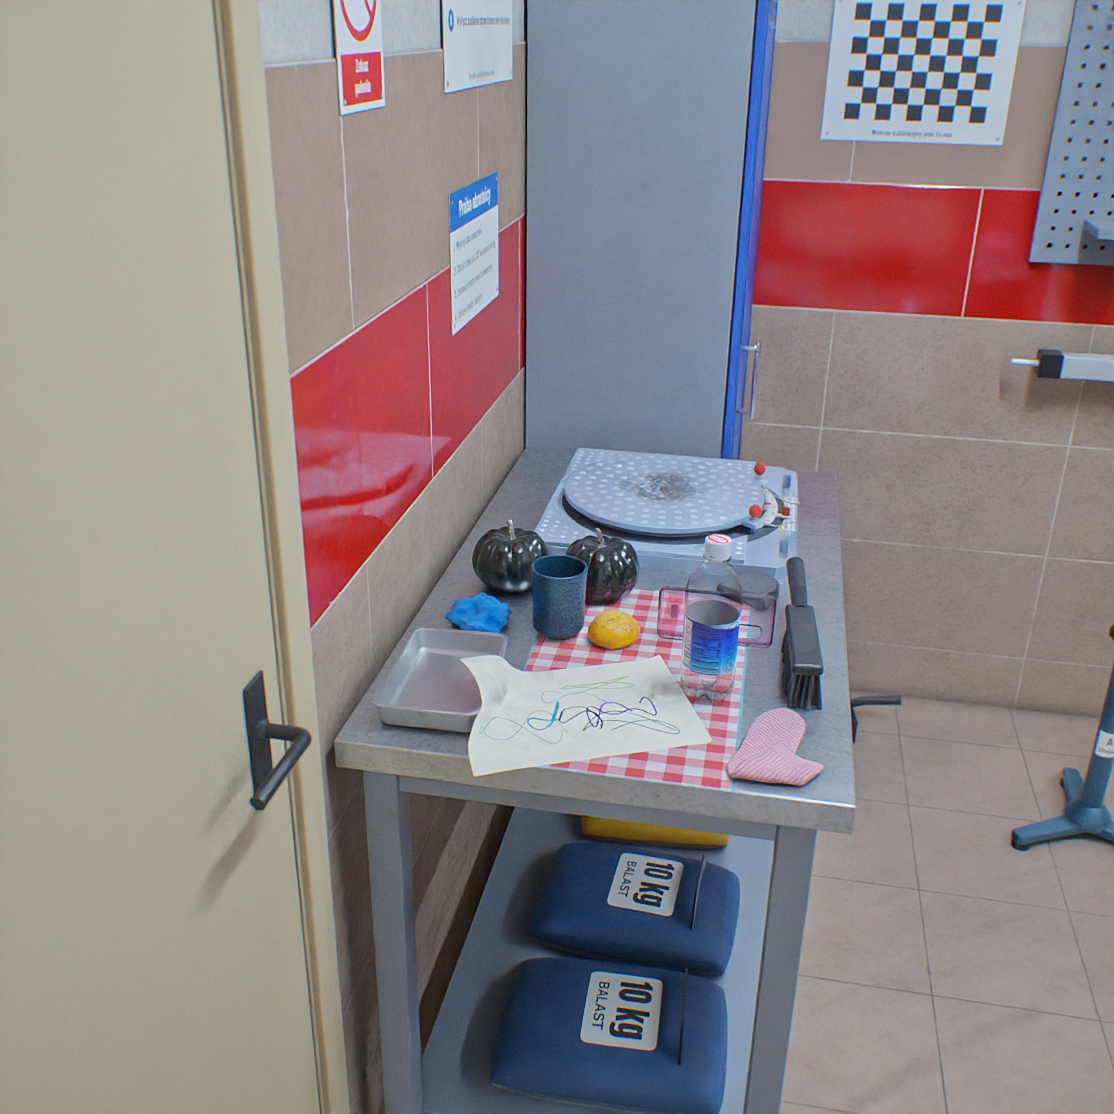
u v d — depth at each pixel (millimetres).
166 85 937
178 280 984
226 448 1101
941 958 2348
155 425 970
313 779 1365
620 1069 1745
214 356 1060
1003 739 3066
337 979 1520
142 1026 1045
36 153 784
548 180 2201
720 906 2066
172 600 1026
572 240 2238
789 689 1517
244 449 1139
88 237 852
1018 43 2553
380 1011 1625
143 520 965
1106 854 2649
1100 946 2385
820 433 2994
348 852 1560
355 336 1404
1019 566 3036
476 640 1606
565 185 2198
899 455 2978
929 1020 2202
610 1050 1766
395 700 1500
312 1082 1511
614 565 1727
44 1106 902
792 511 2047
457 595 1783
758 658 1622
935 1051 2136
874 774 2916
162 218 950
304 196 1218
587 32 2083
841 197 2753
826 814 1332
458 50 1703
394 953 1575
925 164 2689
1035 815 2775
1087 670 3117
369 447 1490
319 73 1226
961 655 3169
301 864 1391
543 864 2270
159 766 1031
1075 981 2297
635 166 2160
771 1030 1502
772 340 2921
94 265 862
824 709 1505
